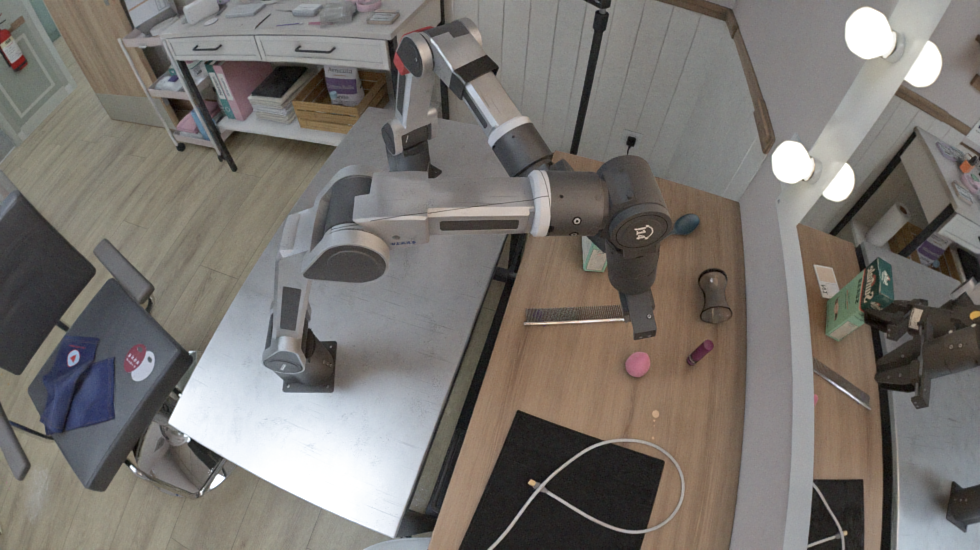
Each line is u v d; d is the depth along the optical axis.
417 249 0.806
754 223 0.806
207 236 1.787
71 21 1.577
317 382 0.650
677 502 0.573
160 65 2.029
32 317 0.822
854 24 0.324
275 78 1.702
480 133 0.984
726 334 0.725
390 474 0.594
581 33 1.399
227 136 2.022
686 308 0.753
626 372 0.688
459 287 0.765
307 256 0.365
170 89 1.715
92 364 0.884
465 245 0.813
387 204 0.348
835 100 0.531
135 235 1.790
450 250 0.806
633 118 1.630
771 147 0.767
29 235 0.743
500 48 1.546
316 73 1.874
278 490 1.241
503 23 1.454
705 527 0.549
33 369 1.365
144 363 0.907
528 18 1.405
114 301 1.001
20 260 0.738
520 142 0.480
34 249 0.772
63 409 0.787
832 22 0.534
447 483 1.102
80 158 2.152
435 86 1.790
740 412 0.646
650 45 1.346
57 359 0.883
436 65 0.513
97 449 0.775
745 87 0.956
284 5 1.300
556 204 0.352
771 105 0.791
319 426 0.627
